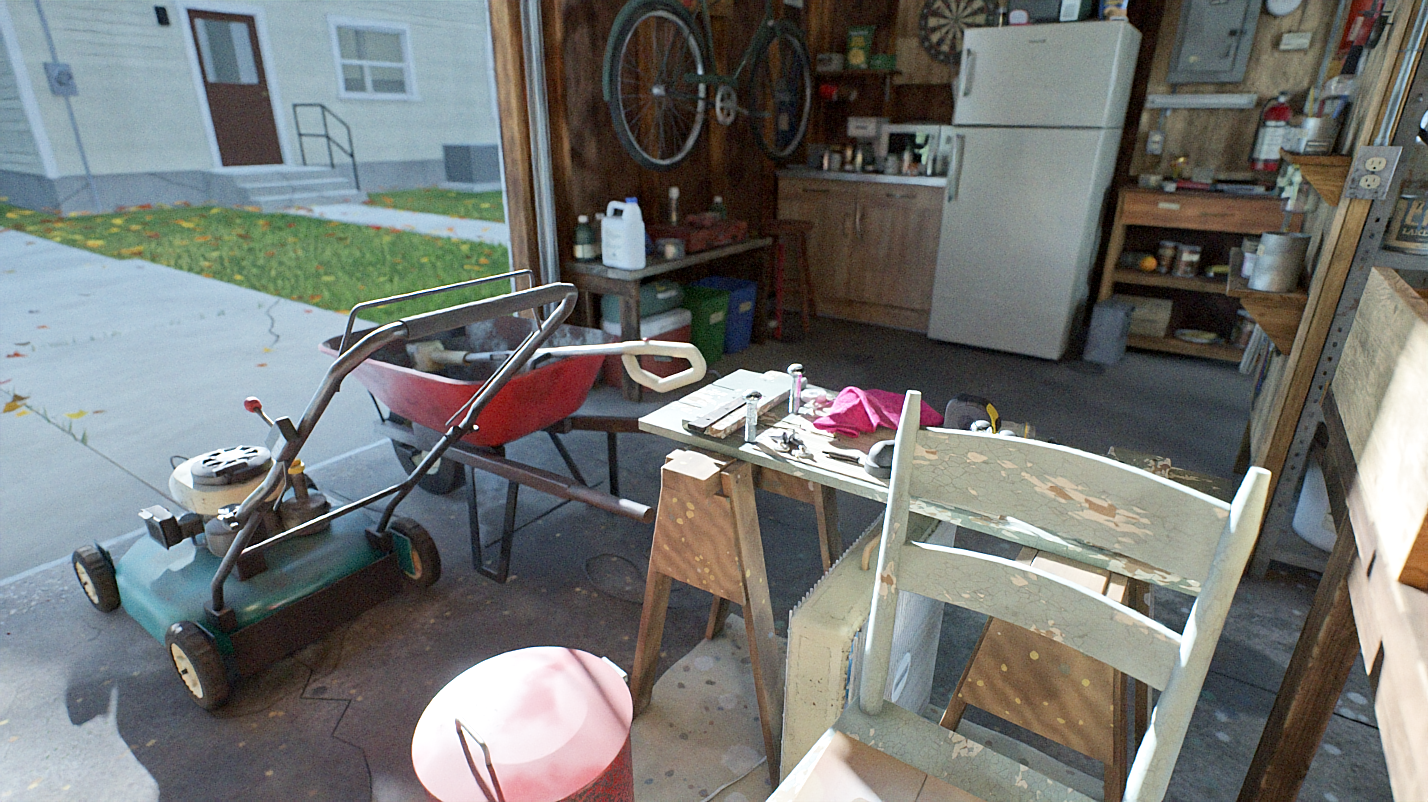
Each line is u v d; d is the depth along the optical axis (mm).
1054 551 973
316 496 1878
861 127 4307
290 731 1514
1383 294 856
